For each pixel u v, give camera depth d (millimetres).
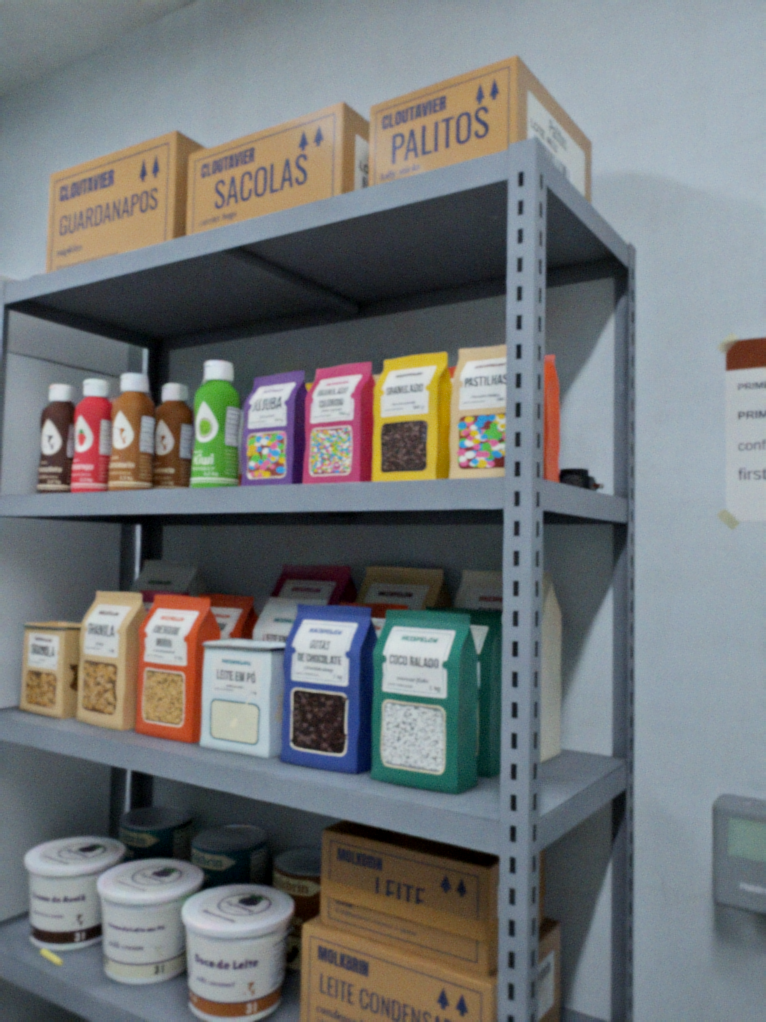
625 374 1452
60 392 1730
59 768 1912
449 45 1700
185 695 1457
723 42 1404
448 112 1256
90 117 2328
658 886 1375
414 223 1339
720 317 1378
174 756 1368
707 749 1347
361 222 1340
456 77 1252
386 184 1209
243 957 1358
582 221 1236
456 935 1225
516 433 1070
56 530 1915
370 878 1308
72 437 1727
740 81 1385
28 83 2502
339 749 1277
